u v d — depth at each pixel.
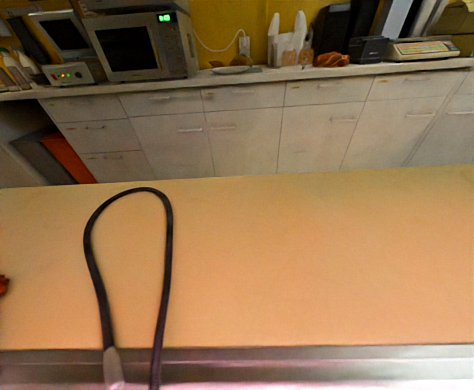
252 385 0.145
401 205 0.288
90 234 0.279
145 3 0.884
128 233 0.279
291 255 0.233
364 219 0.271
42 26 1.048
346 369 0.154
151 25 0.904
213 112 1.220
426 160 1.477
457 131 1.313
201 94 1.146
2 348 0.176
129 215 0.310
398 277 0.204
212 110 1.211
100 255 0.251
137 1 0.880
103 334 0.171
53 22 1.034
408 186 0.323
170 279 0.212
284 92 1.140
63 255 0.255
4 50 1.407
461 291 0.189
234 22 1.375
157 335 0.162
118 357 0.159
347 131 1.311
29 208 0.342
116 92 1.116
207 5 1.314
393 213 0.276
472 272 0.203
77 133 1.316
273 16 1.296
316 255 0.231
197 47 1.474
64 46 1.138
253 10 1.332
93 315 0.193
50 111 1.213
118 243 0.265
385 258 0.222
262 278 0.212
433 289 0.192
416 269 0.209
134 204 0.332
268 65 1.456
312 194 0.322
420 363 0.154
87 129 1.255
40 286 0.222
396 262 0.217
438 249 0.226
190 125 1.279
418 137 1.343
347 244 0.240
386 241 0.240
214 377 0.155
